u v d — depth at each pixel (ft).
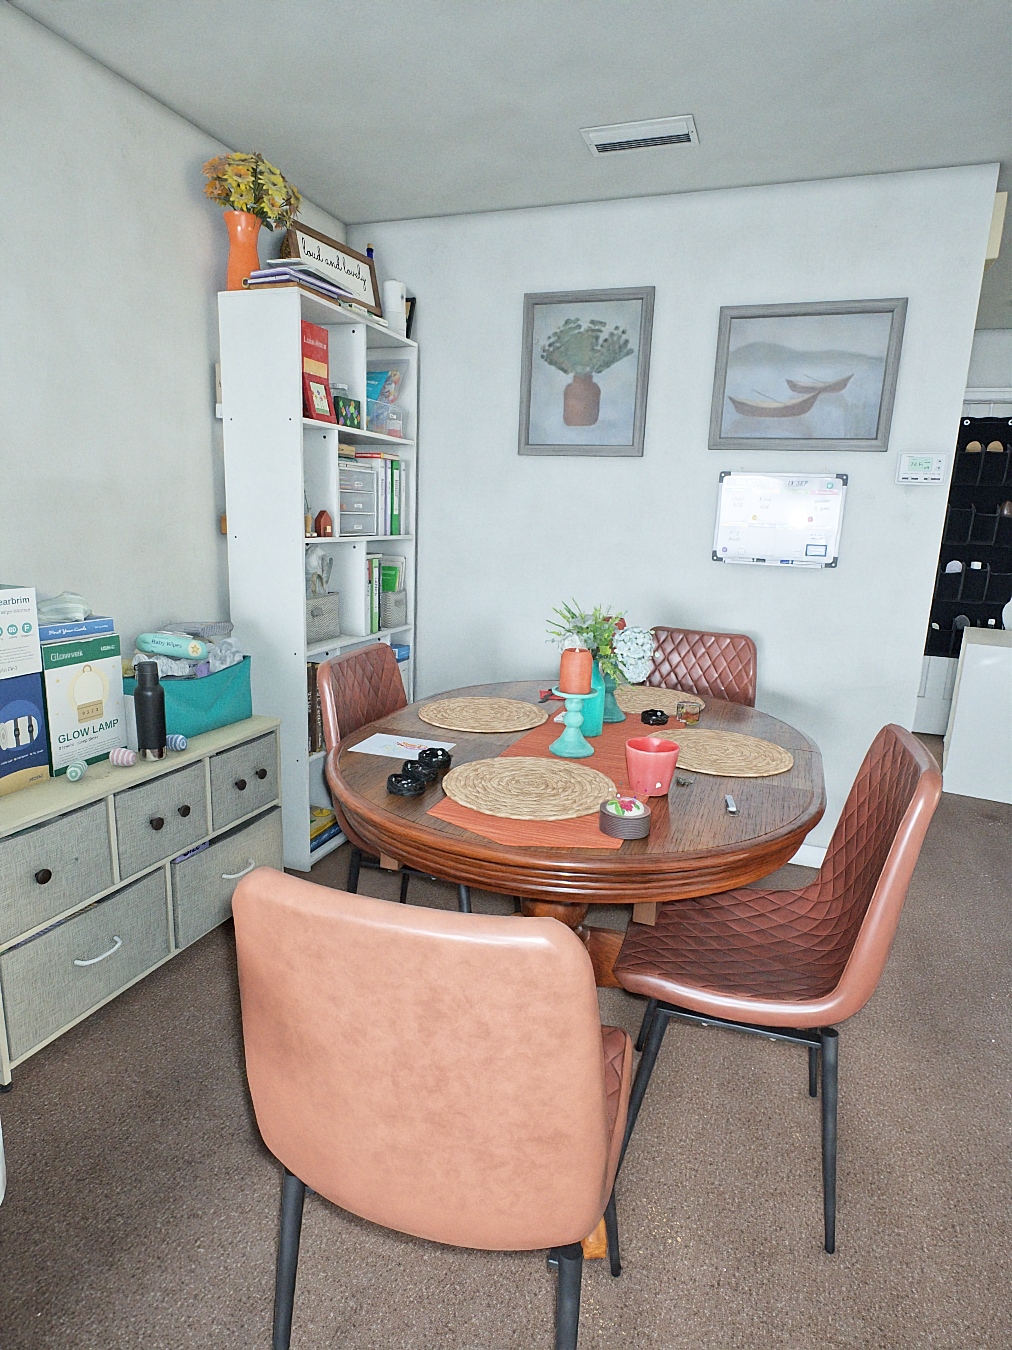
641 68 6.410
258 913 2.651
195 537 8.328
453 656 10.953
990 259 8.224
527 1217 2.744
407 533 10.656
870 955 4.123
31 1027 5.699
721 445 9.129
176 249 7.658
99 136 6.728
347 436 9.450
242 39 6.232
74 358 6.735
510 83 6.714
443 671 11.053
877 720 9.176
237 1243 4.500
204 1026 6.340
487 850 4.159
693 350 9.110
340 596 9.708
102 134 6.753
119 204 6.990
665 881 4.236
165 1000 6.648
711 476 9.304
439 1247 4.525
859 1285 4.400
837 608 9.096
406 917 2.455
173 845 6.872
